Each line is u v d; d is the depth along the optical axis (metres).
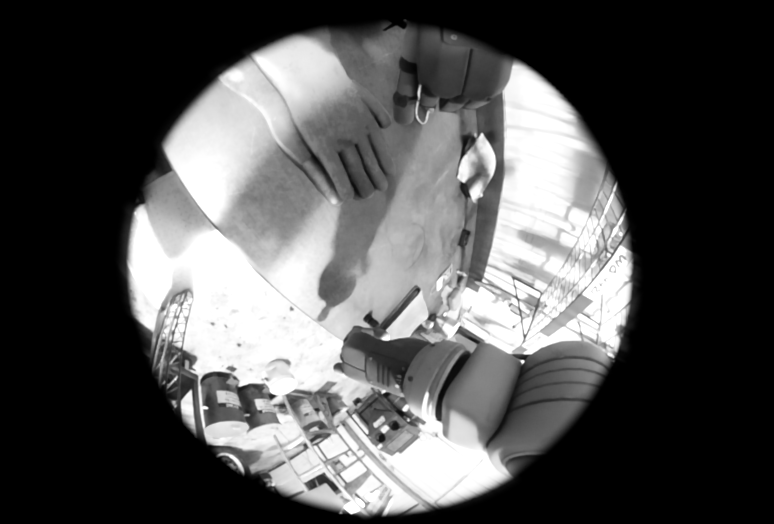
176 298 0.456
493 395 0.063
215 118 0.065
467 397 0.065
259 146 0.105
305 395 1.628
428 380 0.086
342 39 0.078
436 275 0.480
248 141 0.096
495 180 0.397
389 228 0.263
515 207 0.441
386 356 0.124
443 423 0.071
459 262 0.592
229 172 0.098
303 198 0.157
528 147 0.296
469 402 0.062
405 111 0.094
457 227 0.450
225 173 0.096
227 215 0.112
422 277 0.419
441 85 0.056
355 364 0.138
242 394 0.978
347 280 0.249
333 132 0.130
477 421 0.053
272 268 0.164
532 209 0.400
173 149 0.052
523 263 0.552
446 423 0.068
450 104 0.075
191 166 0.071
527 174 0.352
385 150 0.180
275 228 0.150
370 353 0.131
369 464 2.326
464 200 0.417
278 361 1.257
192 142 0.062
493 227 0.511
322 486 0.094
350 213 0.204
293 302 0.199
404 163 0.225
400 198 0.251
